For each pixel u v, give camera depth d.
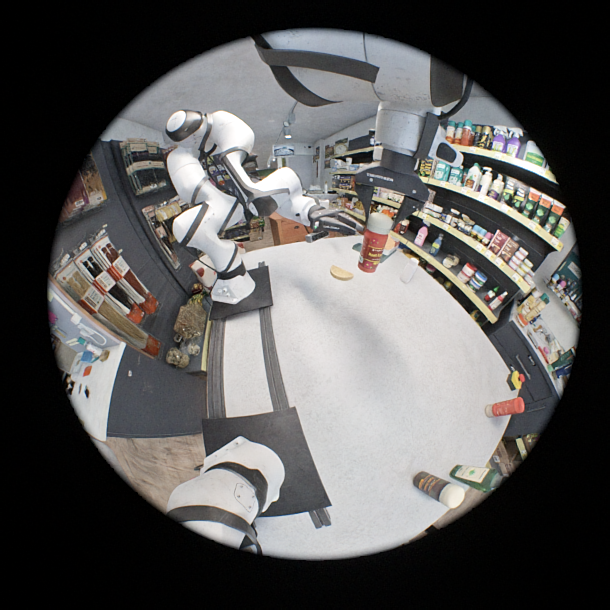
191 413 0.540
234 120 0.160
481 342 0.372
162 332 0.770
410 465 0.149
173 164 0.169
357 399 0.316
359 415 0.283
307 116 1.105
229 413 0.269
